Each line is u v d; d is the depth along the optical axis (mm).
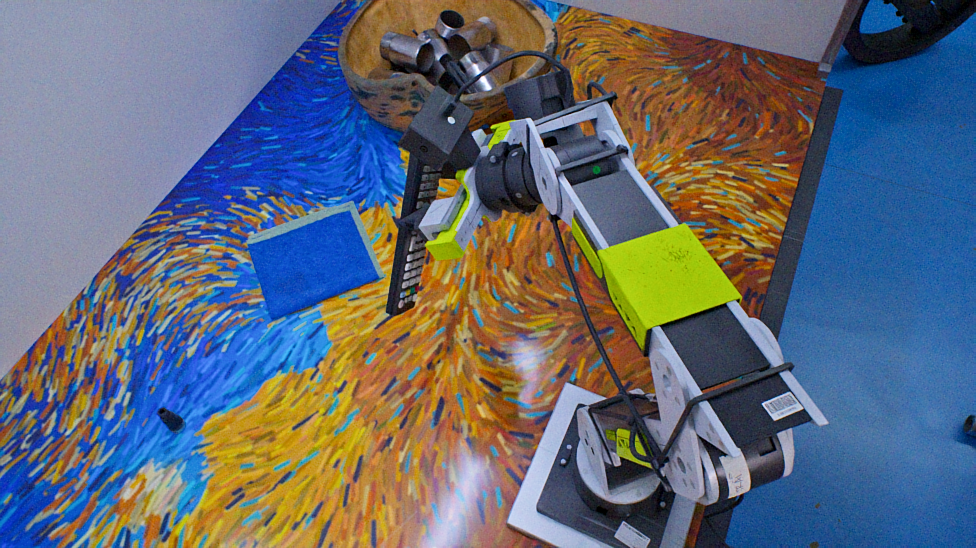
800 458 1633
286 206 1109
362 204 1102
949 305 1833
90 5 902
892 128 2189
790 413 398
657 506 787
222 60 1151
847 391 1718
